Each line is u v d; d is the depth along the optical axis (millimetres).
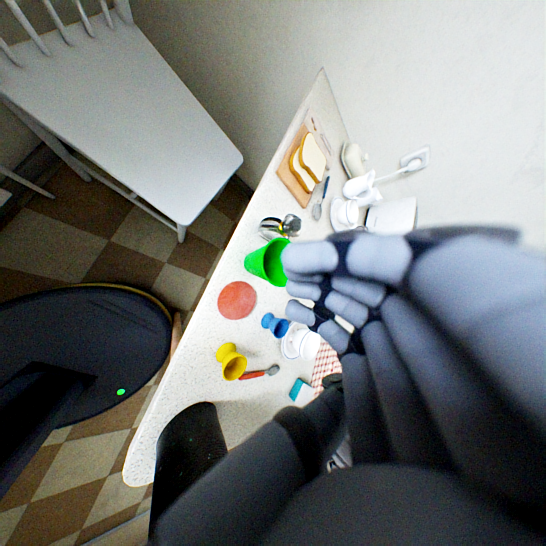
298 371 439
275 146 666
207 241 910
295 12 338
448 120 406
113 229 639
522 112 349
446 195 588
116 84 333
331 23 335
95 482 659
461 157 467
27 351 385
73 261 573
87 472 640
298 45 381
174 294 816
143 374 557
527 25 263
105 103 325
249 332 309
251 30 385
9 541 518
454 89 356
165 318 595
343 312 63
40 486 557
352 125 497
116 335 500
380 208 641
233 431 303
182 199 443
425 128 438
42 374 388
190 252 852
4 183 431
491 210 574
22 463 263
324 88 409
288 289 76
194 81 539
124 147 352
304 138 322
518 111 350
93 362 468
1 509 503
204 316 246
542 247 630
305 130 354
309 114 360
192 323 236
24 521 537
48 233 528
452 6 272
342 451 709
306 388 414
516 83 318
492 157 439
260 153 726
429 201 637
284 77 447
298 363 436
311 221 418
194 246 863
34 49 262
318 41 365
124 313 509
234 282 271
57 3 349
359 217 651
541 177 437
